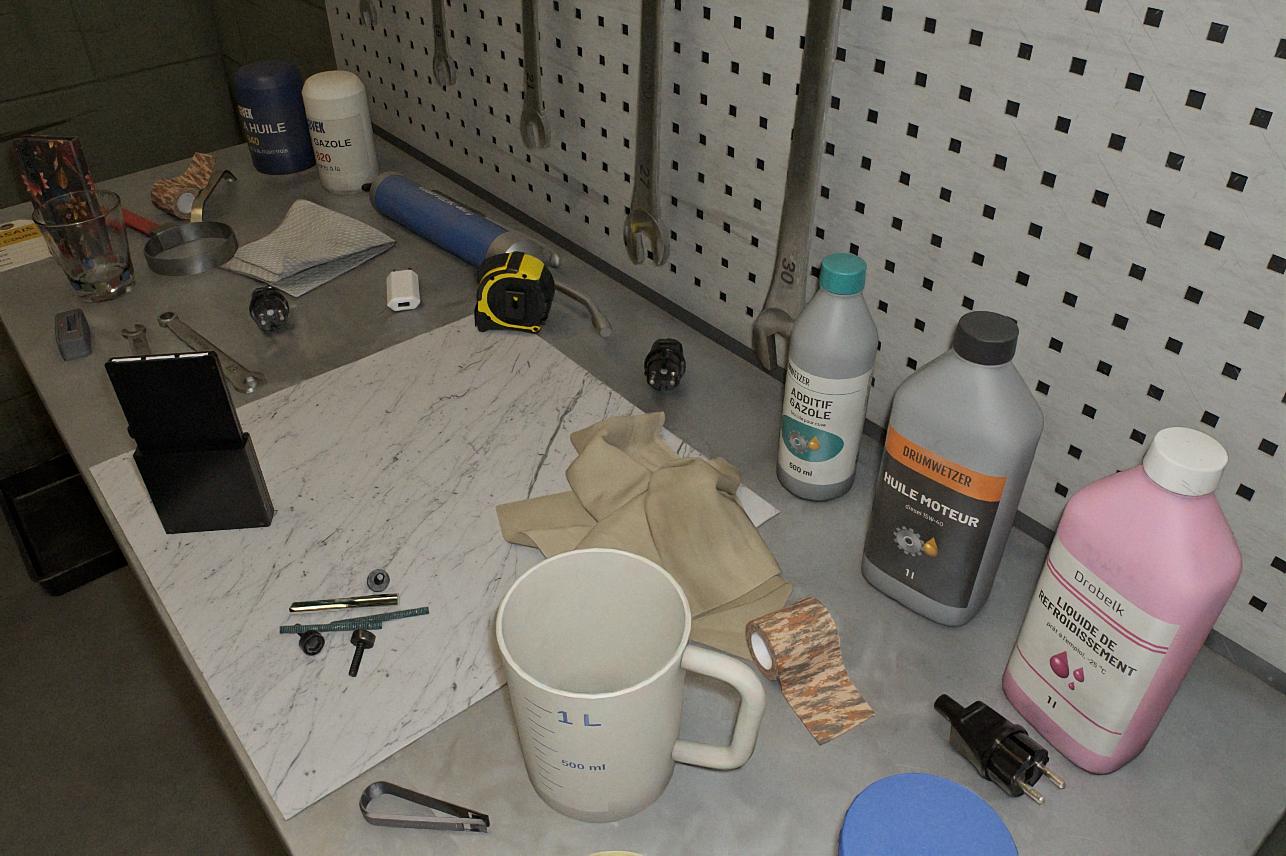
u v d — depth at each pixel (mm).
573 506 809
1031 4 601
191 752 1588
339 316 1057
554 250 1175
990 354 587
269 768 616
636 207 939
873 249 787
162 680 1704
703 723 644
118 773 1556
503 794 603
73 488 2108
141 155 1977
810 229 775
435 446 875
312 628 690
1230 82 529
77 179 1099
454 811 587
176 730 1622
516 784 609
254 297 1019
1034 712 628
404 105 1357
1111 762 596
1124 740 582
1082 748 600
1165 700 571
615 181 1032
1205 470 486
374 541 779
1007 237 684
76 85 1838
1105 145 601
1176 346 633
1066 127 633
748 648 684
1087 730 591
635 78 936
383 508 810
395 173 1228
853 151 762
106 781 1544
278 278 1105
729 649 690
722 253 940
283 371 974
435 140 1325
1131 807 591
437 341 1013
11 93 1773
